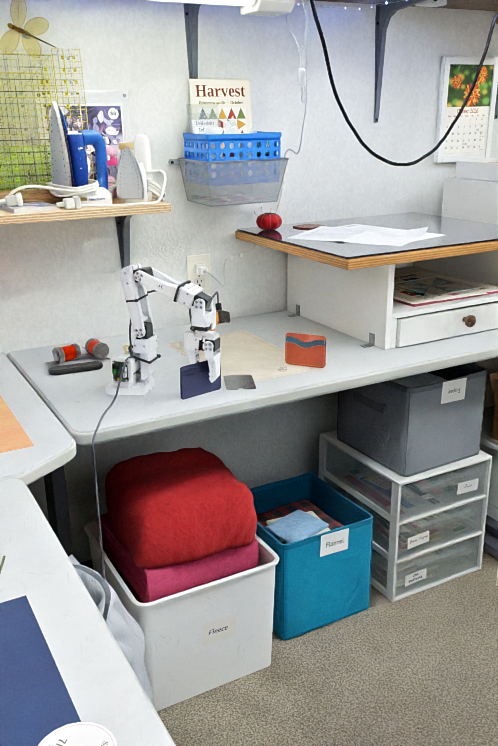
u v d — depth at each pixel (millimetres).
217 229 2017
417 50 2160
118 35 1753
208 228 2003
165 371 1675
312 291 2040
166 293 1470
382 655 1857
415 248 1695
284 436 2332
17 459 1256
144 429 1414
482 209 2171
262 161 1827
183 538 1608
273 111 1997
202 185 1942
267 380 1610
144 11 1766
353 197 2199
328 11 1992
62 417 1433
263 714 1681
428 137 2268
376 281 1786
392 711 1686
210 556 1656
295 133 2048
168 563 1621
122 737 695
